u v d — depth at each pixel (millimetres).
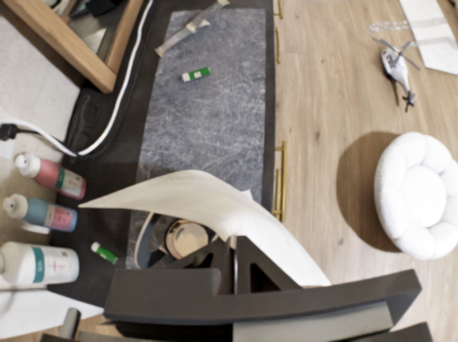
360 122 1295
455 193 984
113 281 76
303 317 63
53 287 431
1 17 298
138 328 72
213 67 506
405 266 1081
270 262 106
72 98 540
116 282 75
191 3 569
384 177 983
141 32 561
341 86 1359
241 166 448
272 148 453
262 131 460
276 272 102
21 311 366
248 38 517
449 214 965
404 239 909
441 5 1468
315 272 197
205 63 511
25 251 313
